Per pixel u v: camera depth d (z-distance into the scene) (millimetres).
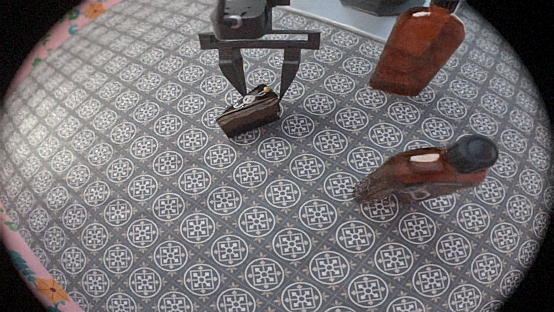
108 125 449
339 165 379
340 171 376
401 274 317
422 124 390
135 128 439
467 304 291
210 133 420
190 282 339
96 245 369
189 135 423
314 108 418
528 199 330
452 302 296
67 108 478
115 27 563
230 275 338
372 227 343
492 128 376
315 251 339
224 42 294
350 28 469
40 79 530
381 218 346
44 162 436
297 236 348
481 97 398
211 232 361
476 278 302
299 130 406
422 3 470
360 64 443
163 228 370
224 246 353
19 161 446
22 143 462
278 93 436
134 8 587
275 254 343
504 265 302
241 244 352
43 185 418
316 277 327
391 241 334
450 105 398
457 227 330
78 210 394
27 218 398
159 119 441
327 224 350
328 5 496
